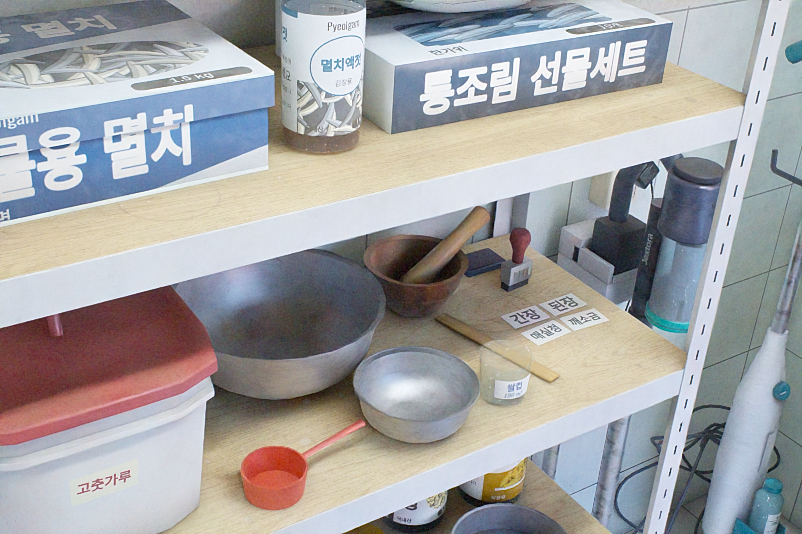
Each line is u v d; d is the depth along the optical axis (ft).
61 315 3.581
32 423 3.101
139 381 3.296
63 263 2.812
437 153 3.553
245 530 3.708
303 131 3.446
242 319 4.720
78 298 2.869
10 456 3.151
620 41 4.030
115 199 3.119
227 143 3.248
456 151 3.575
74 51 3.264
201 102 3.121
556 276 5.334
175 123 3.104
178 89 3.061
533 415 4.354
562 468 7.084
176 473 3.561
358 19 3.318
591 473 7.307
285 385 4.117
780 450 8.051
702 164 5.132
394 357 4.360
